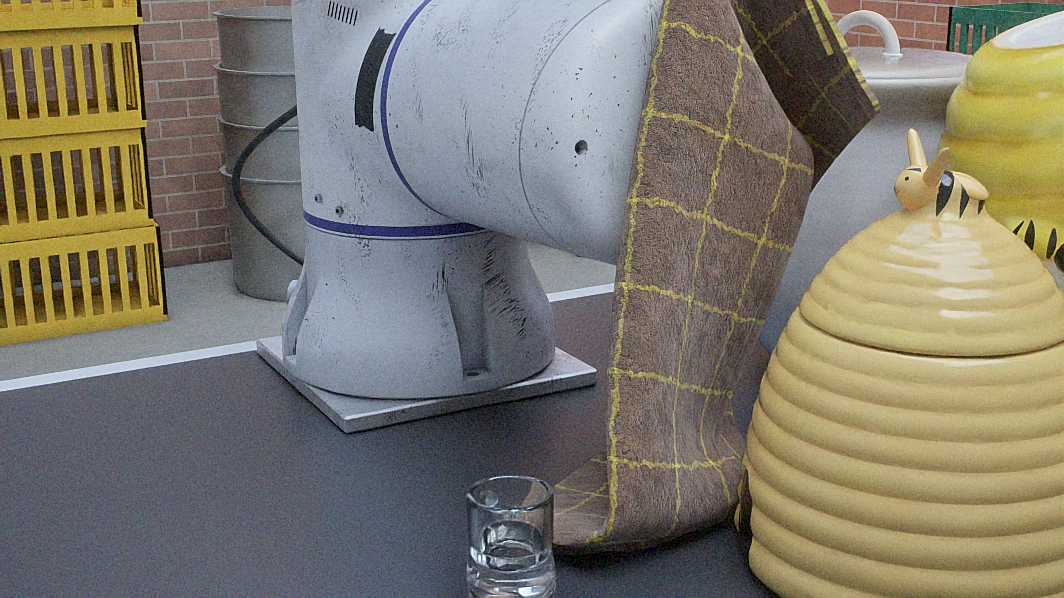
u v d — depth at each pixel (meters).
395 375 0.888
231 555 0.707
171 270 4.712
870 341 0.613
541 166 0.706
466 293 0.903
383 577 0.682
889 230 0.638
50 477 0.807
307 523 0.743
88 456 0.838
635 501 0.672
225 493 0.783
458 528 0.735
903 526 0.602
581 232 0.717
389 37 0.823
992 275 0.609
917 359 0.602
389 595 0.664
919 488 0.597
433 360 0.887
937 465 0.595
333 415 0.883
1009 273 0.612
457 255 0.893
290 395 0.940
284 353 0.951
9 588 0.675
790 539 0.639
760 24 0.731
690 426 0.727
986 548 0.597
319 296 0.916
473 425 0.882
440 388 0.892
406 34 0.810
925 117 0.867
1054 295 0.625
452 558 0.702
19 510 0.763
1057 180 0.714
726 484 0.726
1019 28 0.805
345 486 0.791
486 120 0.736
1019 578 0.602
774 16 0.722
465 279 0.900
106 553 0.711
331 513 0.755
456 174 0.777
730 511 0.728
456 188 0.788
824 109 0.745
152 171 4.643
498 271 0.916
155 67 4.563
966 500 0.595
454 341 0.891
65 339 3.960
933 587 0.602
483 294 0.908
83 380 0.974
